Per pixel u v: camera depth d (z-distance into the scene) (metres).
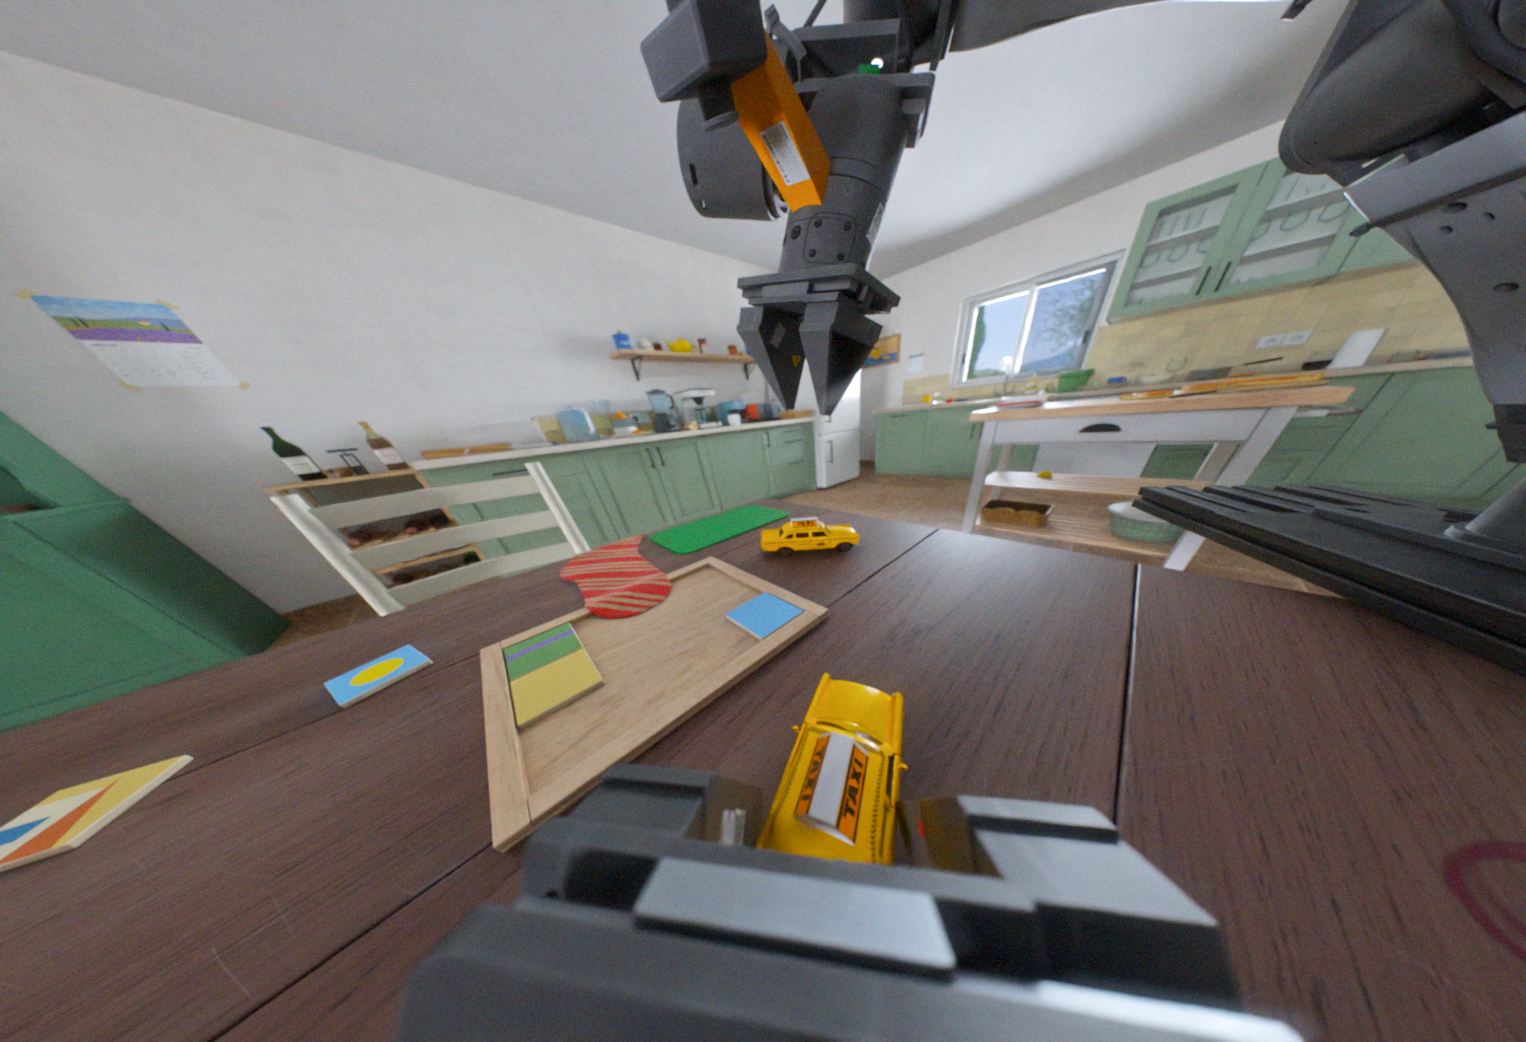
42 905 0.132
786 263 0.206
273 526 1.440
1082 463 2.339
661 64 0.122
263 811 0.159
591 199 1.691
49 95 0.948
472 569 0.678
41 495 0.995
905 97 0.163
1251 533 0.290
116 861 0.145
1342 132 0.148
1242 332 1.956
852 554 0.376
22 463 0.993
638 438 1.796
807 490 3.161
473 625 0.306
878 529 0.444
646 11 0.950
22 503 1.077
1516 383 0.173
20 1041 0.100
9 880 0.141
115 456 1.167
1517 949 0.091
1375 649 0.188
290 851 0.142
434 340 1.588
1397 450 1.535
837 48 0.157
